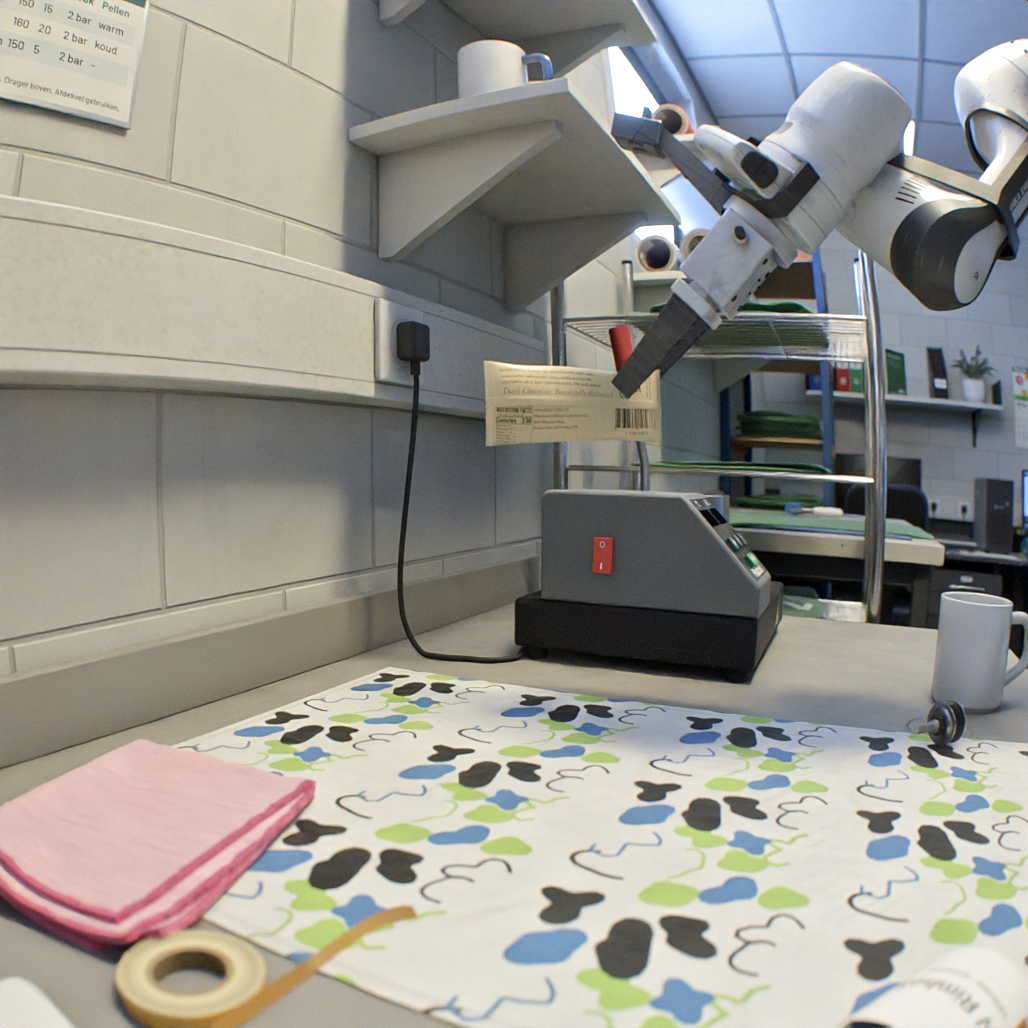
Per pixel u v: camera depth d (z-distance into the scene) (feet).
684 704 2.110
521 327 3.907
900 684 2.161
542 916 1.077
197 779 1.485
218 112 2.034
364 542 2.887
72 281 1.546
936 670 1.933
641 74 7.341
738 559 2.260
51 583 1.782
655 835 1.317
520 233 3.614
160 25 1.766
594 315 4.859
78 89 1.582
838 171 1.487
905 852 1.111
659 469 3.864
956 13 4.701
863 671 2.350
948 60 5.764
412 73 2.885
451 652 2.812
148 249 1.716
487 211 3.424
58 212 1.475
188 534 2.163
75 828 1.228
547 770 1.661
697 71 8.156
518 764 1.703
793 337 3.986
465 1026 0.837
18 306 1.436
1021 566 9.426
